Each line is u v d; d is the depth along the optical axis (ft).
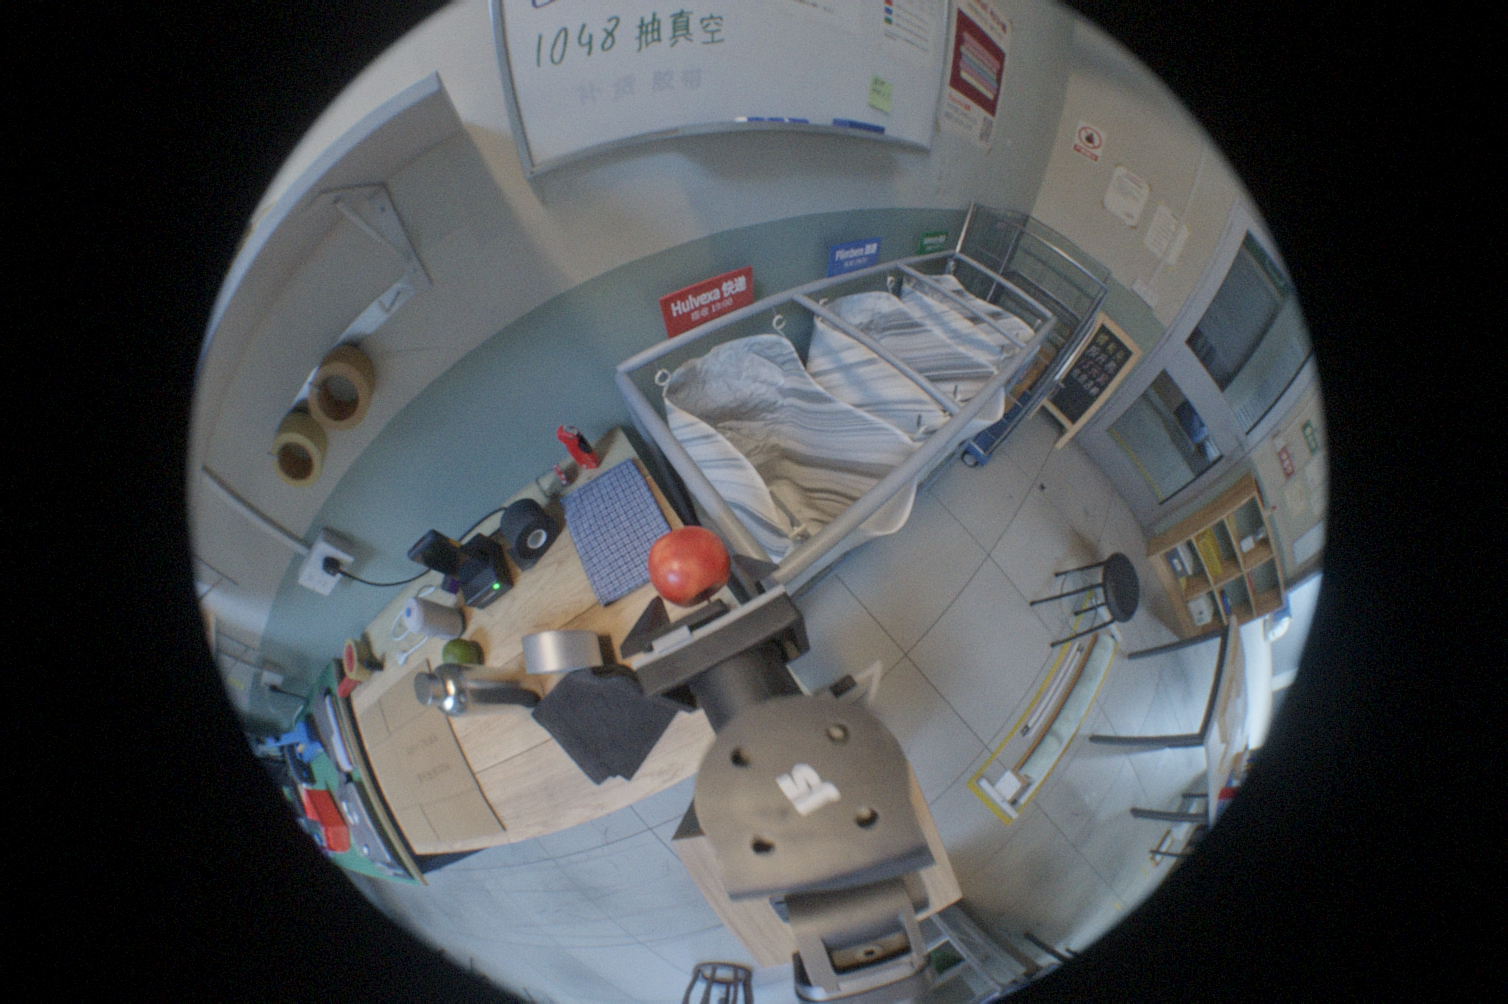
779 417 2.932
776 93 0.804
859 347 2.099
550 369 1.427
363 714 0.771
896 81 0.833
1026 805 1.953
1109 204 1.697
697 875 0.760
